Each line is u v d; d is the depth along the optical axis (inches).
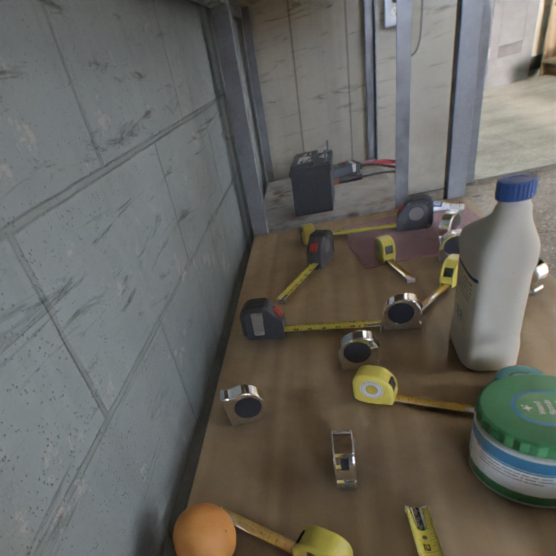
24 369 12.68
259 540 18.62
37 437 12.93
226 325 38.12
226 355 31.44
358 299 33.11
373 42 61.84
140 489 19.09
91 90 18.31
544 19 133.99
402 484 19.07
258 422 24.73
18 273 12.83
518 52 126.95
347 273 37.16
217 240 37.95
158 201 24.77
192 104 34.17
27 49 14.31
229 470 22.33
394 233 41.44
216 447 23.95
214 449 23.86
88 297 16.48
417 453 20.20
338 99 68.28
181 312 26.77
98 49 19.31
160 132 26.24
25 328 12.89
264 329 31.14
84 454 15.21
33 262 13.55
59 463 13.81
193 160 32.87
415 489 18.71
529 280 20.15
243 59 65.86
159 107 26.50
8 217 12.65
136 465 18.95
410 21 40.51
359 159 72.99
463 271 22.53
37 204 14.03
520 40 131.82
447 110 66.65
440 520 17.30
